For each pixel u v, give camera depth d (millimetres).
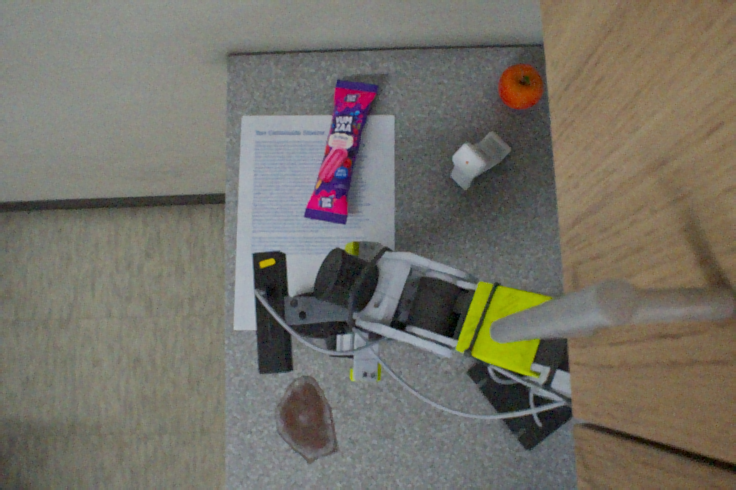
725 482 191
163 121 1234
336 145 914
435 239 927
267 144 948
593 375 314
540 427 876
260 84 963
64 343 1804
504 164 944
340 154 913
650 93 238
